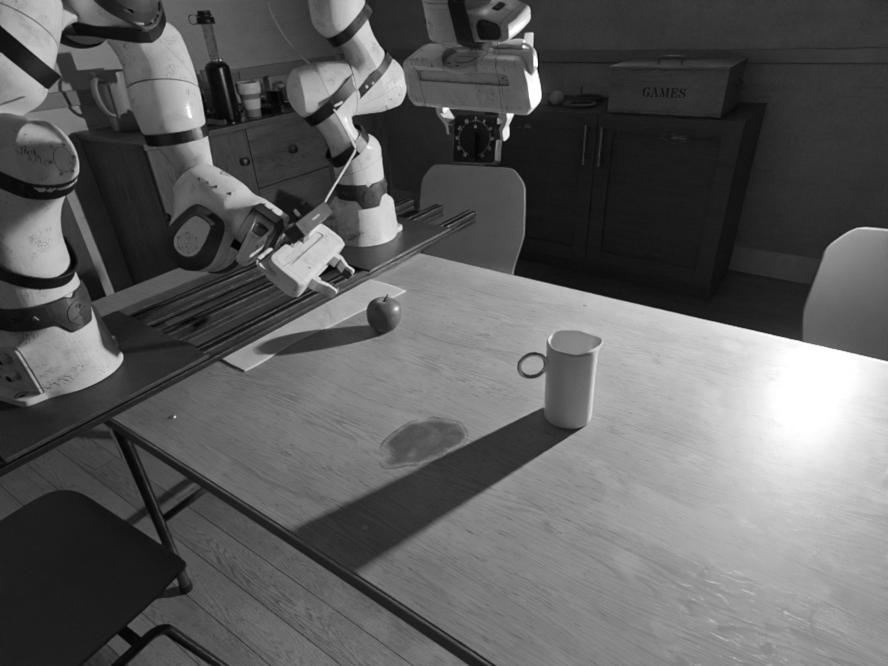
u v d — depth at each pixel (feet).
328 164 9.061
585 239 9.134
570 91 9.703
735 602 1.877
